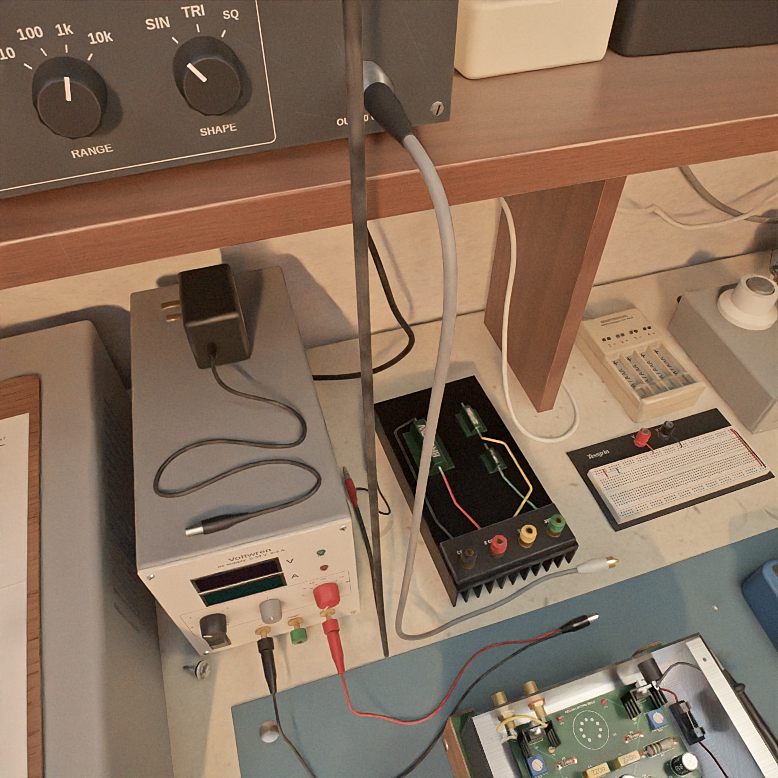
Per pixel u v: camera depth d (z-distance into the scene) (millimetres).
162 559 353
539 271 551
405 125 174
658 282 763
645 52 278
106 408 490
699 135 240
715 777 355
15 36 160
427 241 642
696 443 587
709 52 286
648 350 649
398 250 639
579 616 488
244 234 212
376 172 213
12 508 393
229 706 447
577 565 519
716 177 698
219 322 420
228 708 446
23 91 171
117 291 573
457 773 397
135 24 168
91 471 417
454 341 695
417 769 419
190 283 440
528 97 252
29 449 425
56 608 354
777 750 414
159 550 357
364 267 170
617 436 607
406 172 214
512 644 474
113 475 459
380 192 216
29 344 497
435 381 200
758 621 484
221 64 172
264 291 508
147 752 364
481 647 473
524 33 253
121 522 447
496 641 476
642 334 651
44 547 379
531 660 466
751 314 617
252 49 183
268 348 465
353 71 129
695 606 493
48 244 193
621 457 587
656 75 268
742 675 457
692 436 603
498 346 686
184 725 439
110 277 560
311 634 482
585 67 273
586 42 266
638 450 593
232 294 433
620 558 523
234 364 454
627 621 485
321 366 670
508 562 479
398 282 672
